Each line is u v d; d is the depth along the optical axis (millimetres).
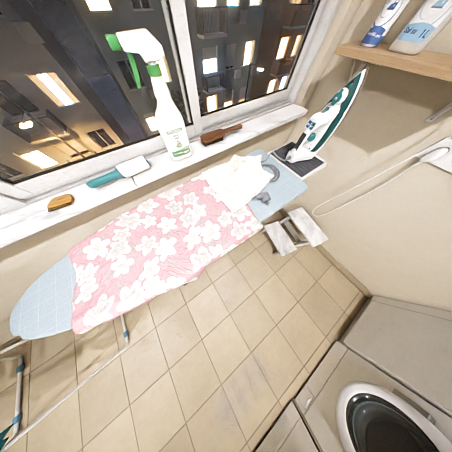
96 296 320
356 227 848
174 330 954
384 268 835
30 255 457
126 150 409
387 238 735
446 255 581
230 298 1055
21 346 905
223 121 583
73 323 290
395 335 724
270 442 689
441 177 488
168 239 393
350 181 741
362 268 969
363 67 502
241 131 560
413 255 678
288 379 839
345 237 952
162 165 450
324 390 735
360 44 420
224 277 1131
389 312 837
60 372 846
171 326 965
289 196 479
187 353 895
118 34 210
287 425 705
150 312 1005
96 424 747
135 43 224
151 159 465
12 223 336
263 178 491
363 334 824
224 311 1012
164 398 796
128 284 333
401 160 547
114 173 380
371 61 387
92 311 302
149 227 412
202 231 407
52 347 904
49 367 856
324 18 461
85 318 294
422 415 483
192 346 912
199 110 444
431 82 413
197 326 966
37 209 358
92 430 737
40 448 707
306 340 933
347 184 761
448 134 434
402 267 748
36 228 340
